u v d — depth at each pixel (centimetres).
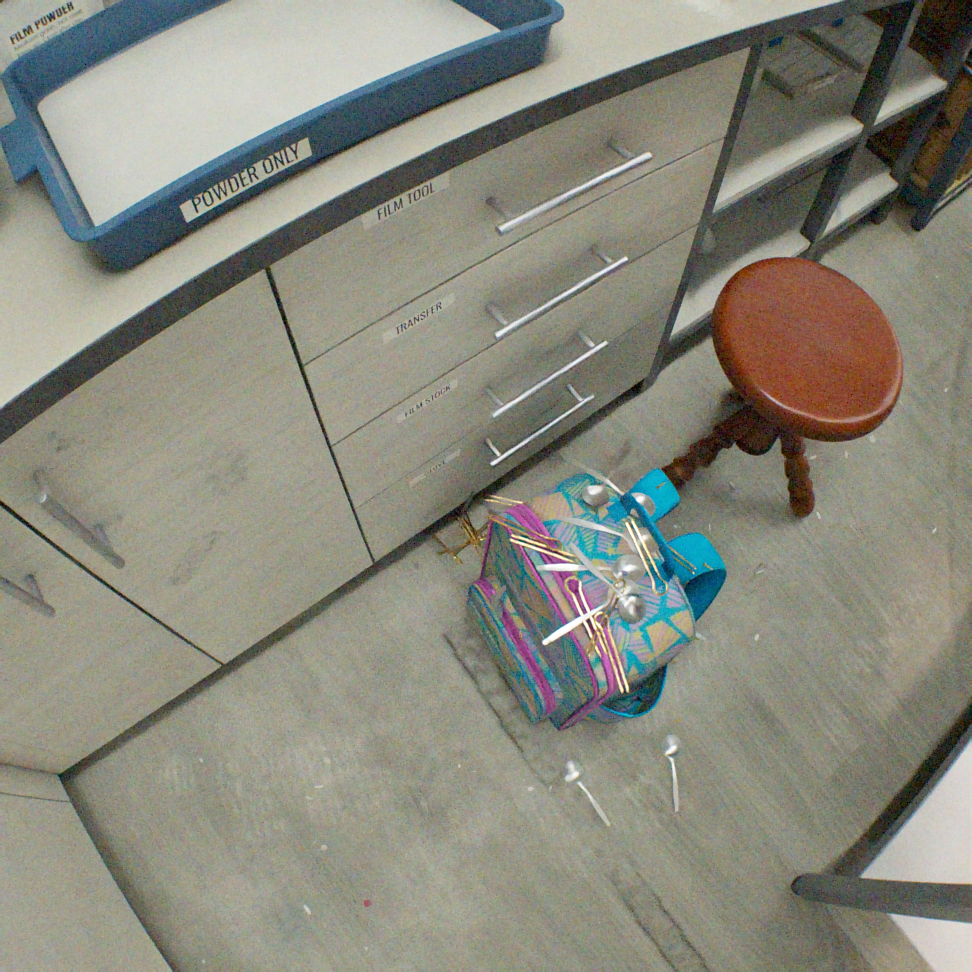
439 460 110.9
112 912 94.5
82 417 57.8
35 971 65.0
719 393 151.1
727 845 114.5
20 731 90.4
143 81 63.1
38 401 50.2
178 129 59.1
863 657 127.2
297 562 107.1
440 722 125.4
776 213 150.7
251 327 63.8
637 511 93.3
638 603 91.1
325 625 132.7
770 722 123.3
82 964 75.8
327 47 63.5
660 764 121.2
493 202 69.8
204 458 73.9
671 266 108.6
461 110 59.1
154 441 66.6
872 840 112.4
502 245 78.0
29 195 57.5
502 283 84.0
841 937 105.1
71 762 110.6
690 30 65.5
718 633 130.6
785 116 115.1
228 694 127.5
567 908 111.3
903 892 75.1
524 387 109.7
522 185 71.6
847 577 134.0
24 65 59.7
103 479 65.6
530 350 101.6
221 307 59.4
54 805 101.9
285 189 55.5
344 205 56.1
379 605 134.2
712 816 116.9
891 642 128.1
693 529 139.0
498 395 106.4
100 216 54.8
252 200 55.1
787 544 137.2
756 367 100.7
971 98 136.2
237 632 112.7
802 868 111.6
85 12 65.1
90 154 58.6
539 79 61.0
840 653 127.8
